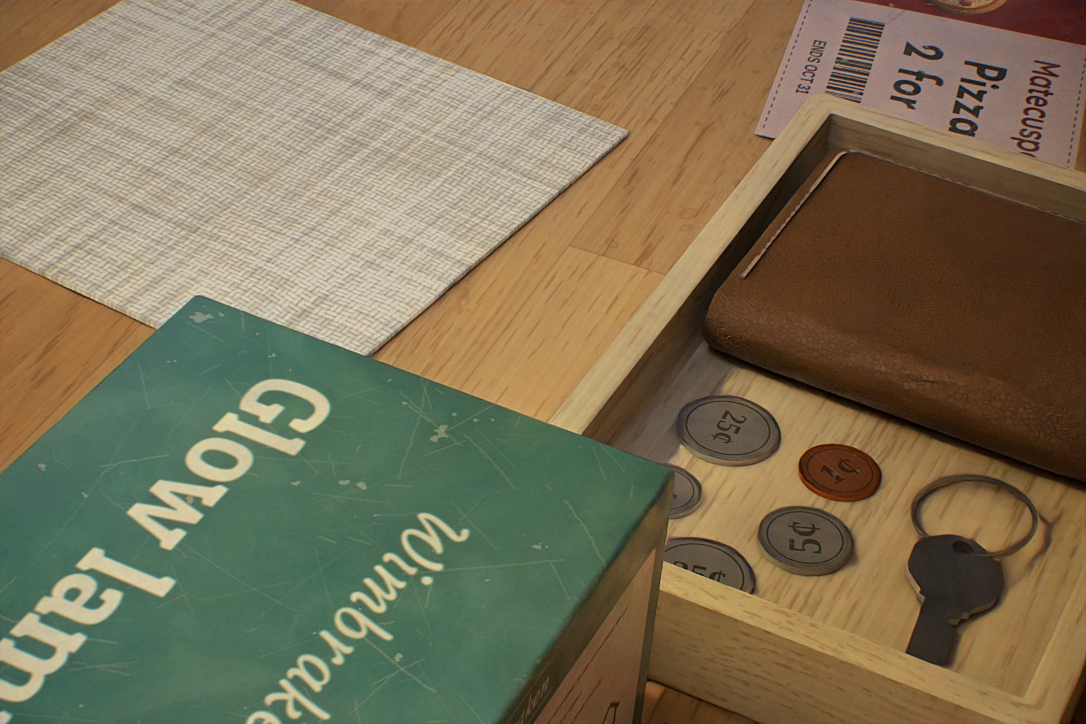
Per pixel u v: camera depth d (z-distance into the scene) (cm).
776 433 52.9
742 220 56.5
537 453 40.1
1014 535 51.0
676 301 53.6
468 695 35.4
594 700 40.0
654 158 63.6
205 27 67.0
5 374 54.0
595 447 40.3
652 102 65.9
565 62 67.3
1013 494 52.1
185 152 61.7
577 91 66.1
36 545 37.3
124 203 59.6
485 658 36.0
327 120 63.5
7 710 34.4
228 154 61.8
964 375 52.6
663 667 47.2
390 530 38.2
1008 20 71.1
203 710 34.7
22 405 53.2
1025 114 66.8
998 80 68.2
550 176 62.1
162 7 67.7
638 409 53.2
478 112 64.4
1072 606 46.3
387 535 38.1
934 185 58.8
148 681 35.1
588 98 65.8
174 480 38.8
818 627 45.3
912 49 69.2
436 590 37.2
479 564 37.7
